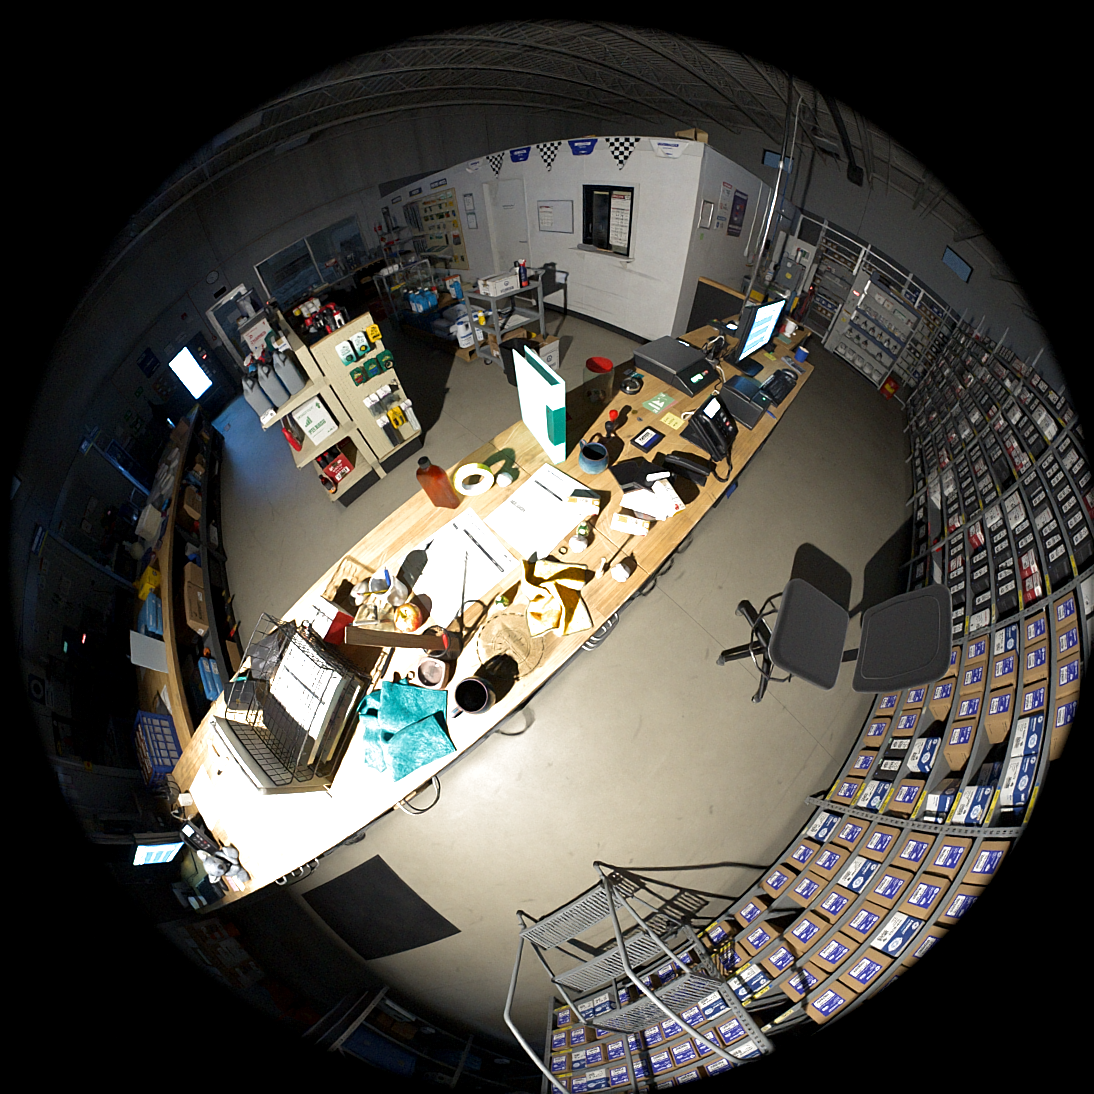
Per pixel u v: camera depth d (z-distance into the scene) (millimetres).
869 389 3006
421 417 2531
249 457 2642
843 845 624
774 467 2184
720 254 1932
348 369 1414
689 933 783
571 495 941
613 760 1427
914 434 2249
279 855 446
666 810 1278
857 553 1831
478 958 789
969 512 919
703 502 928
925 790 406
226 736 394
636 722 1506
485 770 1422
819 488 2097
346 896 931
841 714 1361
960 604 834
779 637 1097
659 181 1189
